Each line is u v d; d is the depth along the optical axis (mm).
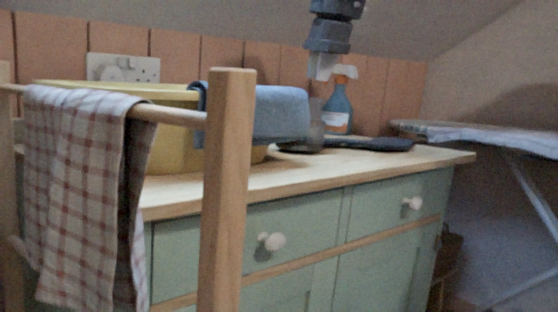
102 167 402
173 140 589
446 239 1647
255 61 1134
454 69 1622
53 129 472
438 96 1676
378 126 1572
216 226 300
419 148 1018
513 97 1496
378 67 1484
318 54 834
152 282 540
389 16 1231
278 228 667
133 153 416
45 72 818
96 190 412
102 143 397
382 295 959
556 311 1485
